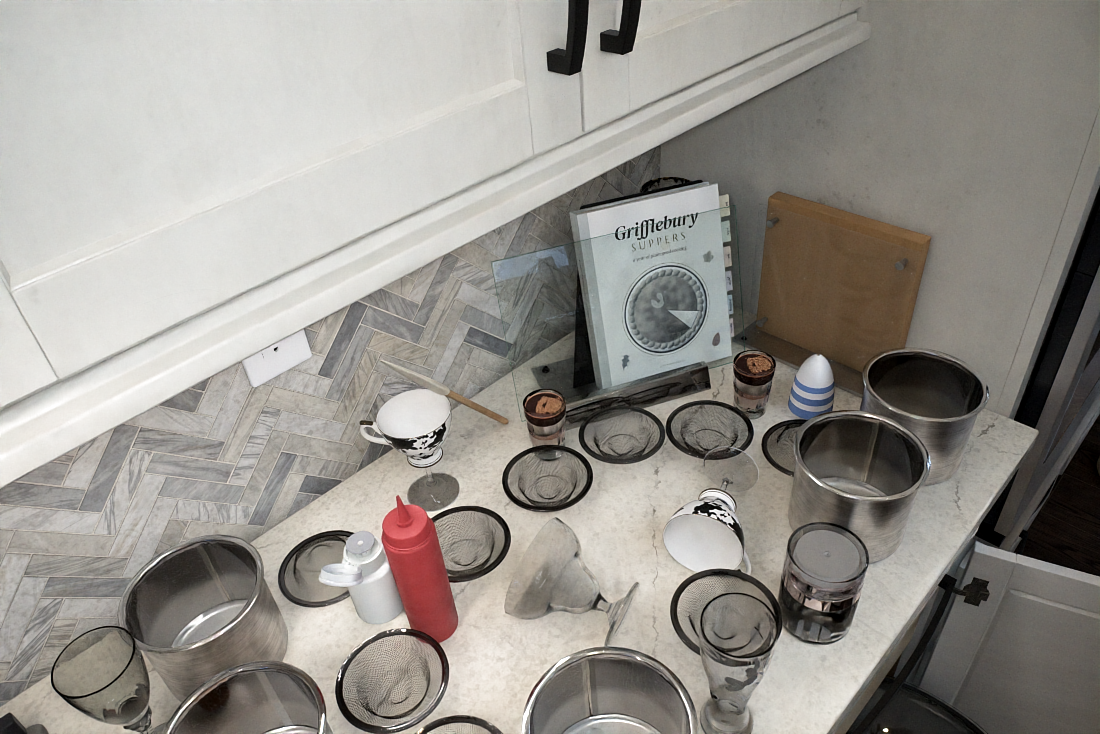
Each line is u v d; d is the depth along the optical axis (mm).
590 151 682
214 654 754
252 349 505
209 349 485
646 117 730
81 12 374
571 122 636
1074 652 1167
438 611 815
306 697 724
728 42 746
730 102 784
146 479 841
